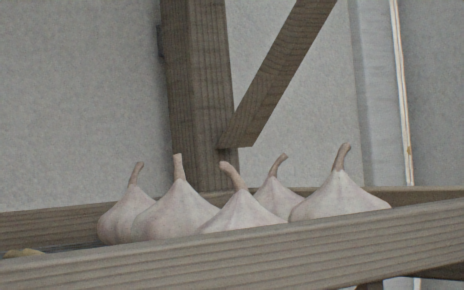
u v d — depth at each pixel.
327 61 0.933
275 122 0.891
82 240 0.667
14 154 0.738
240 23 0.873
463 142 0.921
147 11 0.815
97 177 0.780
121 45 0.798
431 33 0.946
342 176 0.521
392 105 0.961
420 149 0.974
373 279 0.431
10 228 0.636
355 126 0.950
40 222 0.649
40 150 0.751
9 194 0.733
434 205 0.460
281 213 0.578
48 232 0.652
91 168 0.777
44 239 0.650
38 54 0.753
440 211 0.458
